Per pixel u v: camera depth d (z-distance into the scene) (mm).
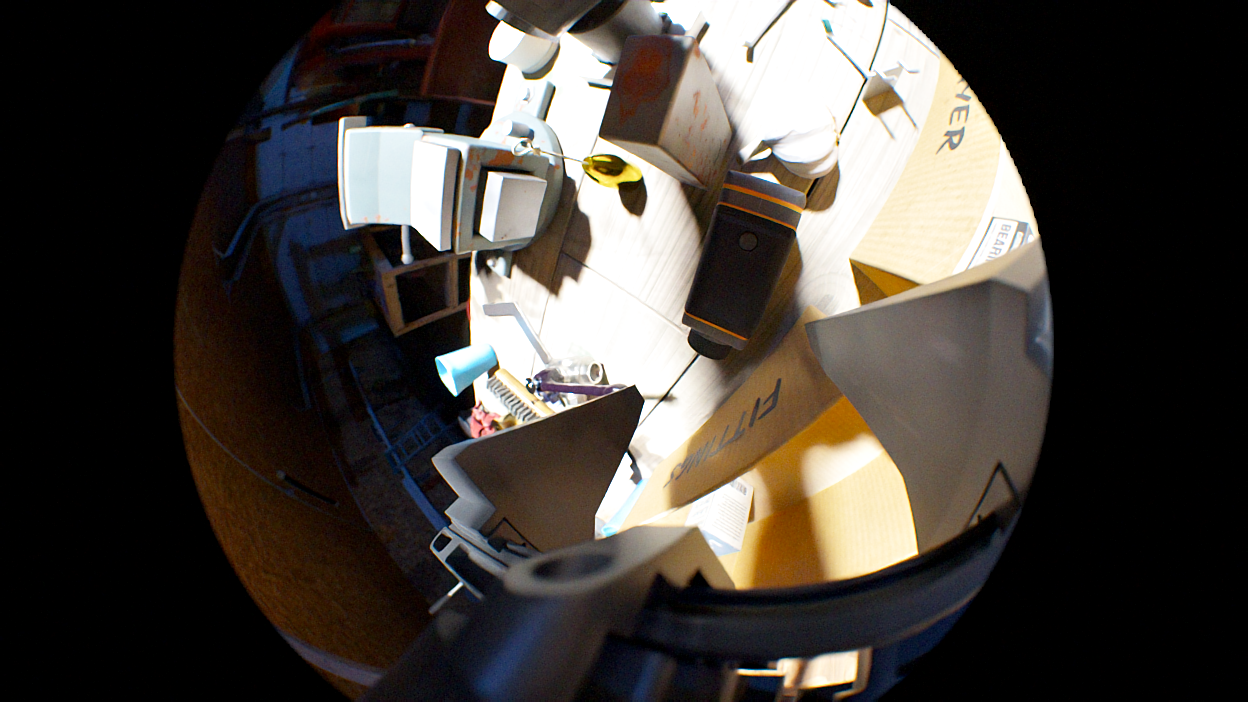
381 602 1133
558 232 250
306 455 1721
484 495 50
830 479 185
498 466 56
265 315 1702
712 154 120
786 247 96
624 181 167
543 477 64
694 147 95
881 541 91
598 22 76
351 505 2254
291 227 1958
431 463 3719
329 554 978
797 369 121
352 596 821
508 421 454
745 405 169
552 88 171
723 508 212
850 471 170
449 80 583
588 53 130
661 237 197
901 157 71
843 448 169
